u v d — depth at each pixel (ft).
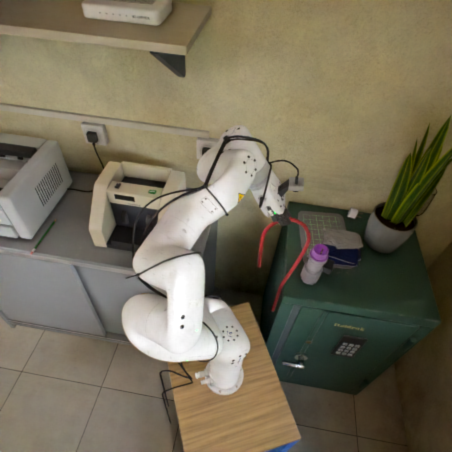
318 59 3.251
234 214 5.016
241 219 5.071
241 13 3.069
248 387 3.564
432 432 4.466
